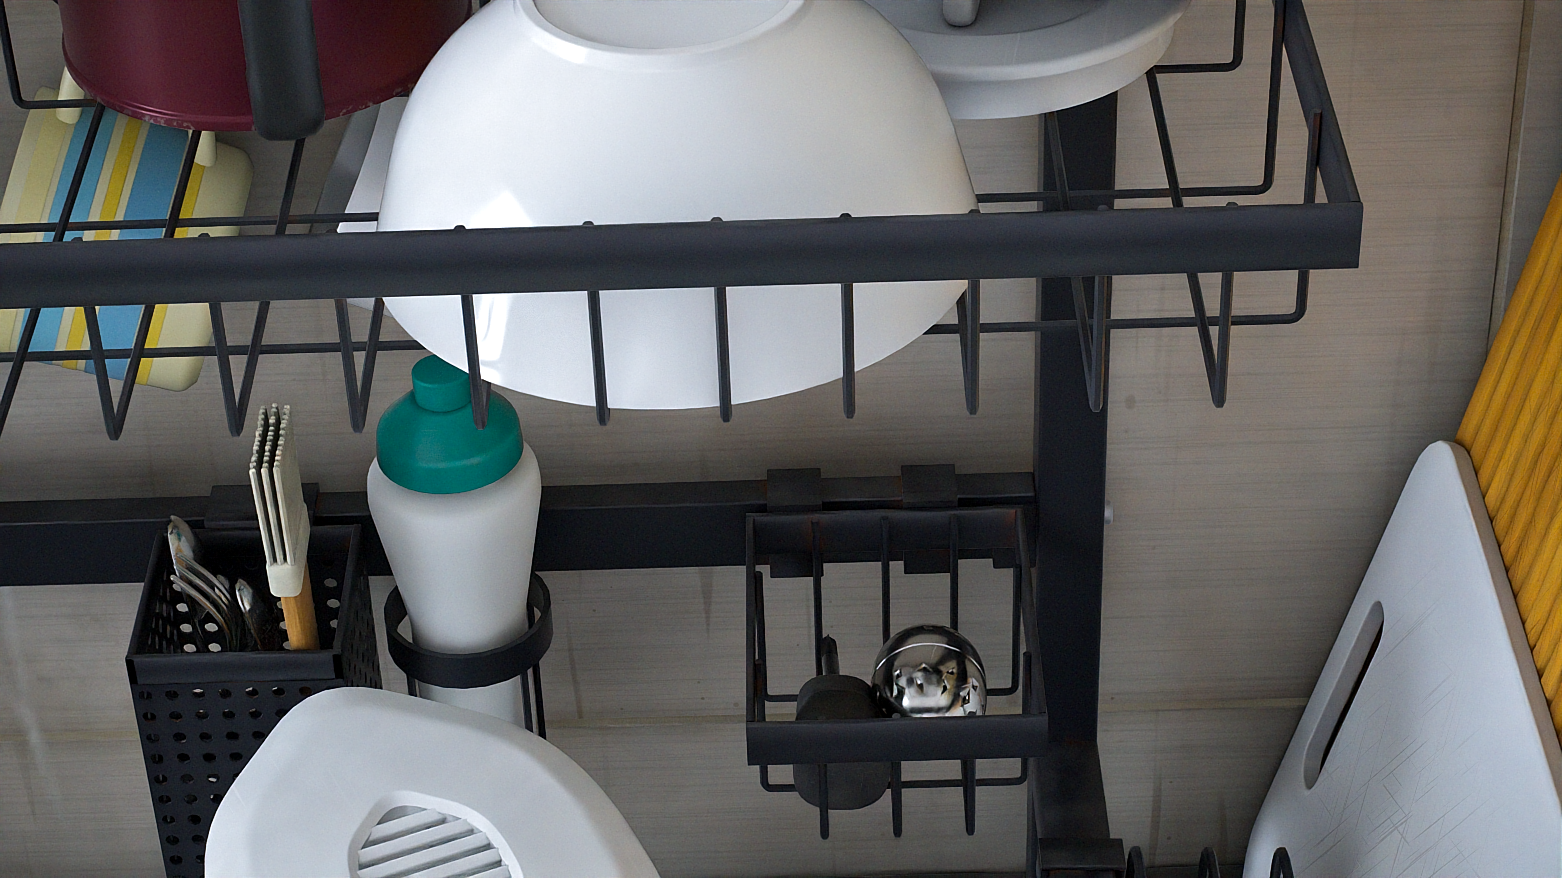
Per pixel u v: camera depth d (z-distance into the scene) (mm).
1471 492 1176
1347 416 1236
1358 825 1215
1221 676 1307
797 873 1365
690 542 1209
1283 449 1244
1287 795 1303
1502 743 1093
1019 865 1363
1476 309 1209
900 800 1119
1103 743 1326
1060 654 1233
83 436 1238
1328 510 1261
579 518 1202
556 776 1000
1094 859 1196
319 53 937
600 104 817
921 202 843
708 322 817
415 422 1117
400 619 1194
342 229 1073
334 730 1020
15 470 1247
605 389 815
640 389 823
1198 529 1266
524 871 959
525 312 824
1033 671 1115
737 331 819
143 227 913
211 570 1184
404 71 959
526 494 1133
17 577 1216
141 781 1335
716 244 785
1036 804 1248
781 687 1309
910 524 1193
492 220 824
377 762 1004
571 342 822
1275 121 895
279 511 1097
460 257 787
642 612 1287
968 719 1093
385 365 1221
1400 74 1153
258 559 1203
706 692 1310
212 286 791
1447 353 1220
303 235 785
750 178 814
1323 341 1217
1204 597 1284
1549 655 1091
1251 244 786
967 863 1363
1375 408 1234
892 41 863
